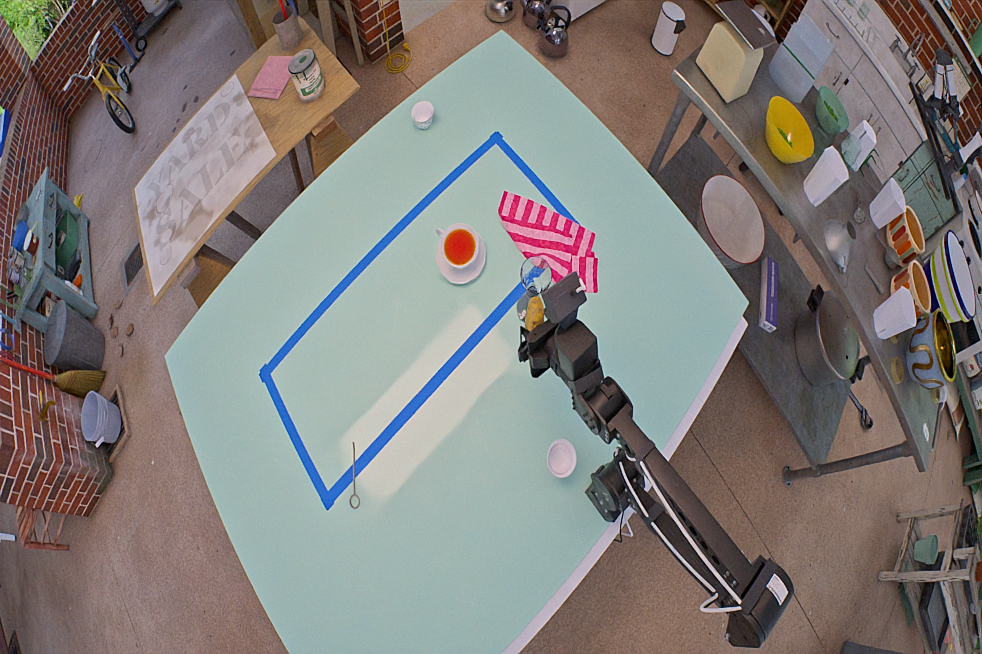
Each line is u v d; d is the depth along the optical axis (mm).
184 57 2418
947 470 1512
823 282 1889
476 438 958
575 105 1231
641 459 588
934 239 1349
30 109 1582
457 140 1185
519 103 1228
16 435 835
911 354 789
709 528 501
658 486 549
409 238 1095
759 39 848
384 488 924
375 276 1065
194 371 988
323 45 1315
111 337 1762
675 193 1701
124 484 1537
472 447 952
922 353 724
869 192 999
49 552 1336
